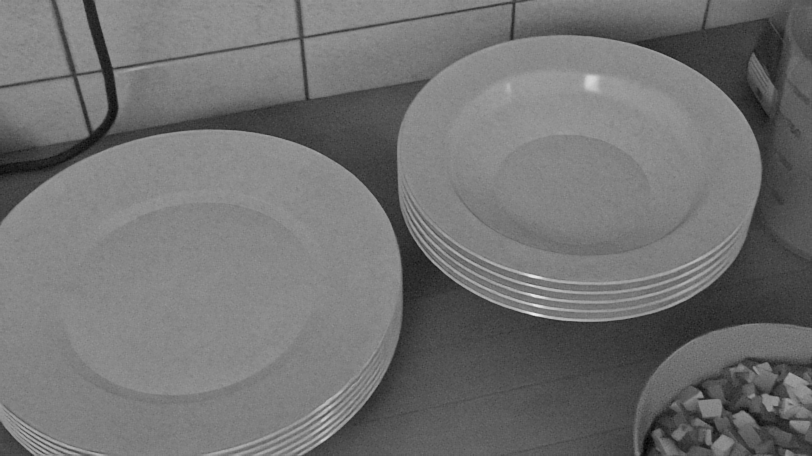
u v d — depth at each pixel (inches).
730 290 29.45
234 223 29.25
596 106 31.16
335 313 27.00
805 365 25.95
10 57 31.15
